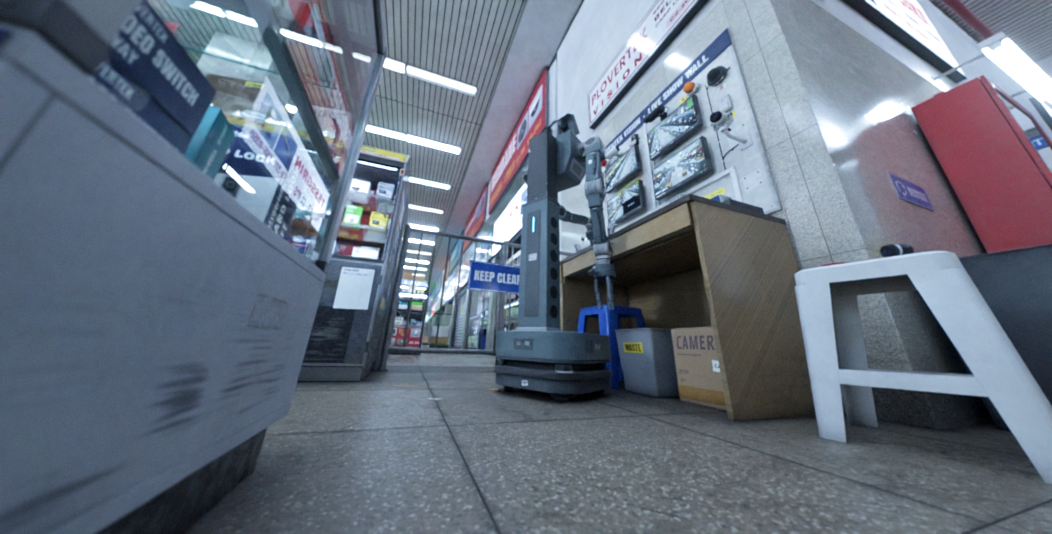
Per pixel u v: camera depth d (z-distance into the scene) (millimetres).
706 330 1136
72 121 139
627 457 543
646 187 2186
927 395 893
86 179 148
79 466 168
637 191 2169
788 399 972
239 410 330
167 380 221
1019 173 1440
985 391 568
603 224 1372
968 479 503
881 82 1818
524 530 317
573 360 1084
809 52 1511
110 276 168
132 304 183
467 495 385
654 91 2295
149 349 201
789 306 1127
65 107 135
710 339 1114
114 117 156
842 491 439
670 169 1898
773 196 1367
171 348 220
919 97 2044
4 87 116
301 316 471
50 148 133
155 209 188
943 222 1444
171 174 196
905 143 1614
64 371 152
